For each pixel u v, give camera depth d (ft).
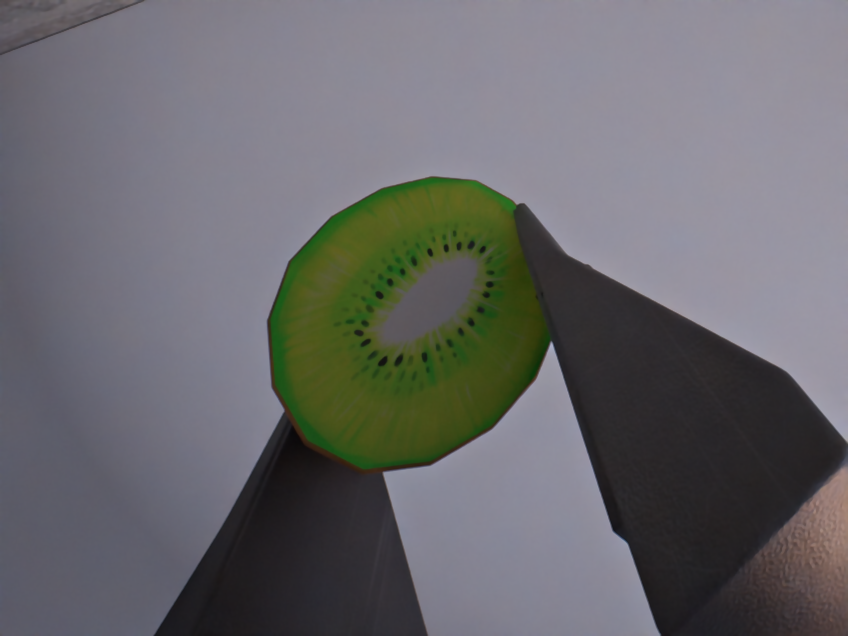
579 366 0.183
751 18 1.852
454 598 0.950
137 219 0.924
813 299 1.560
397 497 0.961
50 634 0.736
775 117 1.742
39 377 0.810
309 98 1.115
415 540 0.952
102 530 0.788
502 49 1.363
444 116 1.235
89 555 0.775
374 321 0.276
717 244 1.468
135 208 0.928
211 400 0.890
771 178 1.644
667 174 1.469
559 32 1.462
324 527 0.250
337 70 1.160
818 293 1.576
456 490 1.005
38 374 0.811
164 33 1.034
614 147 1.419
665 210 1.427
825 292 1.590
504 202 0.356
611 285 0.211
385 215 0.316
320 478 0.264
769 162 1.662
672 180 1.470
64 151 0.910
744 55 1.773
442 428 0.256
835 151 1.822
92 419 0.821
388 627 0.248
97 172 0.920
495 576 0.988
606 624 1.045
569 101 1.403
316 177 1.072
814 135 1.800
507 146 1.281
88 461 0.805
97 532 0.786
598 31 1.525
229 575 0.202
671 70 1.603
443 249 0.317
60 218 0.880
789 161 1.704
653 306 0.187
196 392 0.885
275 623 0.206
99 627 0.757
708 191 1.515
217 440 0.877
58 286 0.852
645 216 1.393
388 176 1.135
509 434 1.077
